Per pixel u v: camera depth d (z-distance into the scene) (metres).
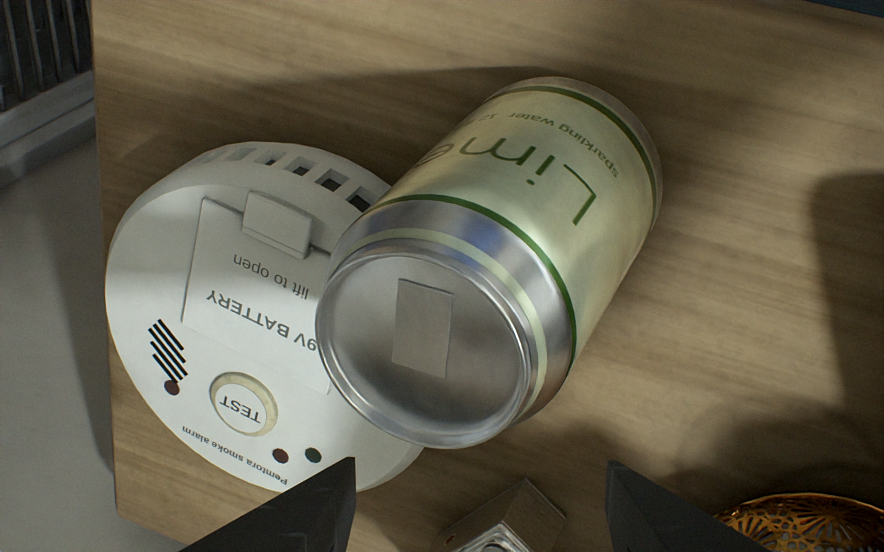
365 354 0.291
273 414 0.424
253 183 0.384
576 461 0.434
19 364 0.682
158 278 0.418
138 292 0.425
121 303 0.431
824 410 0.383
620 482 0.202
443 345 0.278
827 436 0.387
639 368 0.404
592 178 0.311
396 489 0.477
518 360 0.274
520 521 0.430
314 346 0.400
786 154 0.349
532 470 0.444
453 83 0.381
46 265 0.772
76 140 0.919
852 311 0.364
